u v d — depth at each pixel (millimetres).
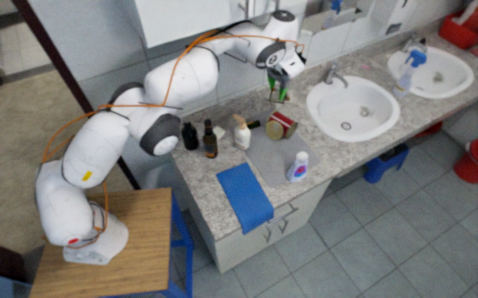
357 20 1378
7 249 1654
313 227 1899
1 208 1936
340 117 1562
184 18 659
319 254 1795
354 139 1288
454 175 2158
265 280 1699
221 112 1336
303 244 1830
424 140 2354
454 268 1759
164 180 1553
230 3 691
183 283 1681
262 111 1399
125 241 1012
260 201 1109
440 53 1684
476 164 1970
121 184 2062
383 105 1489
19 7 678
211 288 1668
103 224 860
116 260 981
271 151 1255
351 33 1431
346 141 1296
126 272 958
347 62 1576
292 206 1233
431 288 1689
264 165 1211
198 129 1324
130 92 692
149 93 647
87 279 943
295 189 1149
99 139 621
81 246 890
